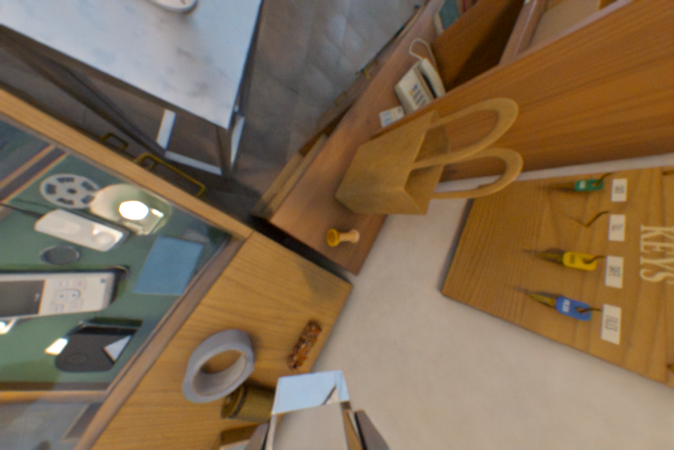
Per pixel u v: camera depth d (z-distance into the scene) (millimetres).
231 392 339
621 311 215
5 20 216
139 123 816
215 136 417
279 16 1130
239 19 357
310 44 1274
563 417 212
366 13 1555
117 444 266
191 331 308
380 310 459
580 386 216
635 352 195
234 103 368
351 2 1449
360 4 1506
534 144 349
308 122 1327
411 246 507
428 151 434
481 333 303
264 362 396
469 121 372
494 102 239
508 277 305
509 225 349
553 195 328
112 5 262
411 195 407
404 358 361
